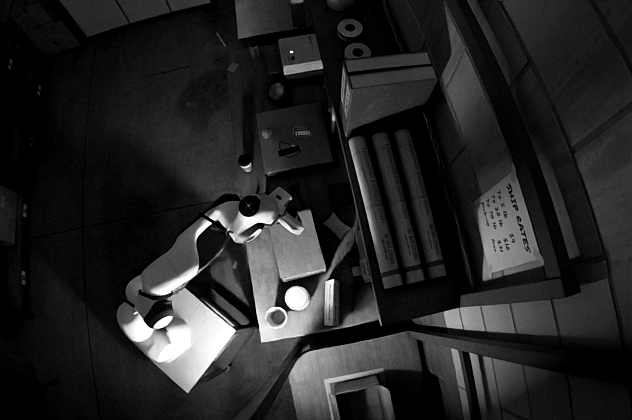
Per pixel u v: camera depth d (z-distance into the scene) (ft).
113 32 10.501
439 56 3.522
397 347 6.195
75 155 9.288
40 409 7.395
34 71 9.655
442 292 3.695
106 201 8.902
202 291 7.580
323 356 6.171
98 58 10.216
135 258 8.497
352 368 6.109
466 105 3.208
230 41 10.203
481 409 3.855
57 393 7.538
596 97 1.626
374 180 3.841
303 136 5.915
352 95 3.337
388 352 6.175
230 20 10.442
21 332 7.936
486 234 3.281
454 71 3.294
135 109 9.632
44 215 8.817
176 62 10.041
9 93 8.593
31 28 8.928
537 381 2.610
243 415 2.267
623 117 1.467
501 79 2.291
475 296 3.217
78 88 9.921
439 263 3.589
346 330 8.036
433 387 5.895
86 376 7.690
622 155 1.528
